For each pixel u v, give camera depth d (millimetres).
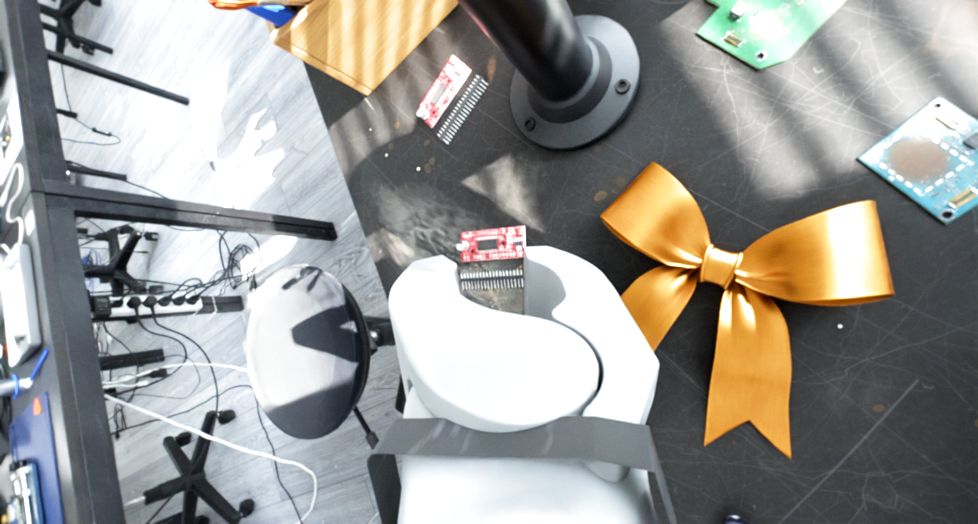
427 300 135
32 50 882
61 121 2814
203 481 1651
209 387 1807
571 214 242
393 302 136
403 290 145
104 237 1393
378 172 321
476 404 91
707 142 207
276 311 771
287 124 1555
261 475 1606
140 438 2140
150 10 2152
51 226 769
